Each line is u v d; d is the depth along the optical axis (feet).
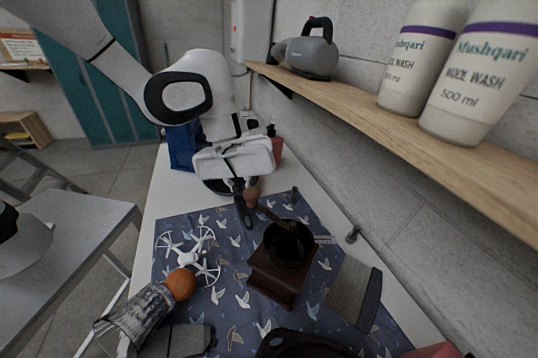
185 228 1.576
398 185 1.342
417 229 1.231
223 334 1.000
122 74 0.979
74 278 1.215
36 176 3.800
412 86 0.813
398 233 1.384
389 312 1.197
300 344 0.850
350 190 1.863
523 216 0.363
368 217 1.672
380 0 1.199
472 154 0.604
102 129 6.766
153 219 1.597
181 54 7.594
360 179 1.713
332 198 2.170
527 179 0.495
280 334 0.839
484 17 0.485
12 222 1.083
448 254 1.047
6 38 4.994
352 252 1.595
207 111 1.086
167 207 1.737
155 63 7.371
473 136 0.609
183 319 1.028
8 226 1.054
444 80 0.627
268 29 2.908
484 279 0.880
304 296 1.246
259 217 1.808
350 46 1.546
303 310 1.168
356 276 1.379
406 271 1.340
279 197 2.078
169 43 7.165
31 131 6.154
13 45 5.151
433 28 0.674
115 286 3.324
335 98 0.995
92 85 5.847
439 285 1.110
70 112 6.967
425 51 0.724
